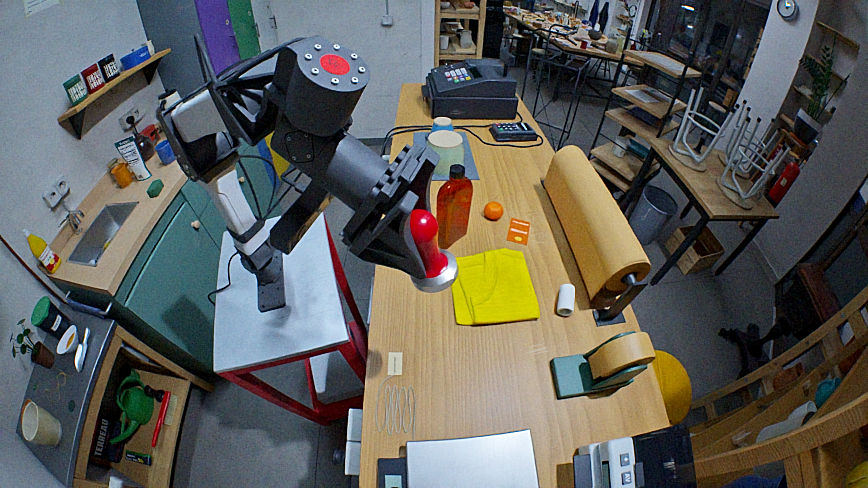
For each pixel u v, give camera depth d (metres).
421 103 1.304
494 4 4.730
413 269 0.315
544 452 0.405
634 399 0.451
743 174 1.400
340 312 0.630
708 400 0.982
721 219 1.220
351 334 1.258
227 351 0.543
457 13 1.985
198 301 1.075
